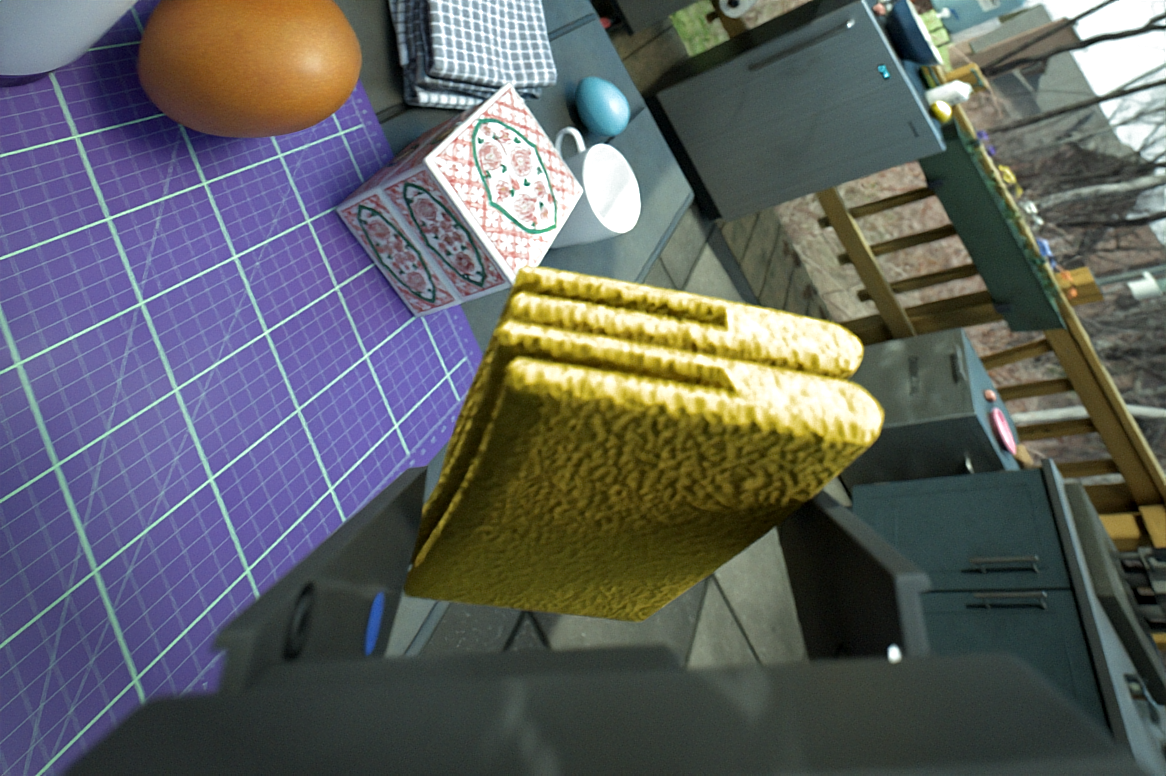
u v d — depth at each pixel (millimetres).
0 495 261
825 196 2529
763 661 1435
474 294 417
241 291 366
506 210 416
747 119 1950
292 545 332
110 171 341
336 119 468
